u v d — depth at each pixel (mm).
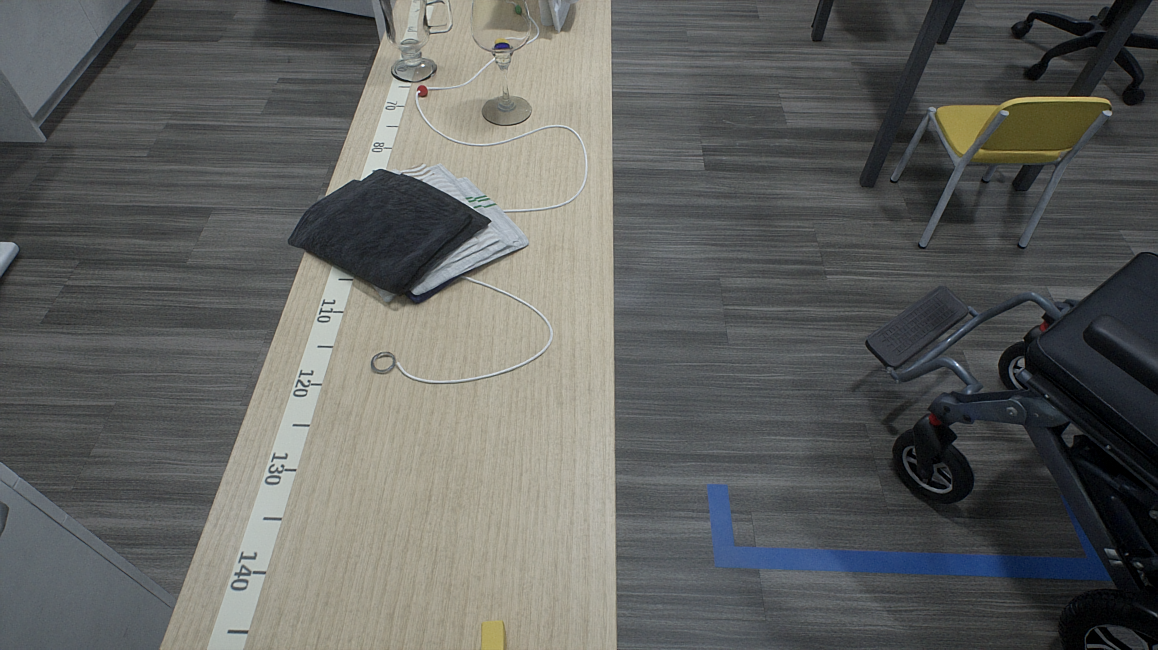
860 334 1980
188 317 2005
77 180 2364
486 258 865
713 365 1912
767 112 2621
